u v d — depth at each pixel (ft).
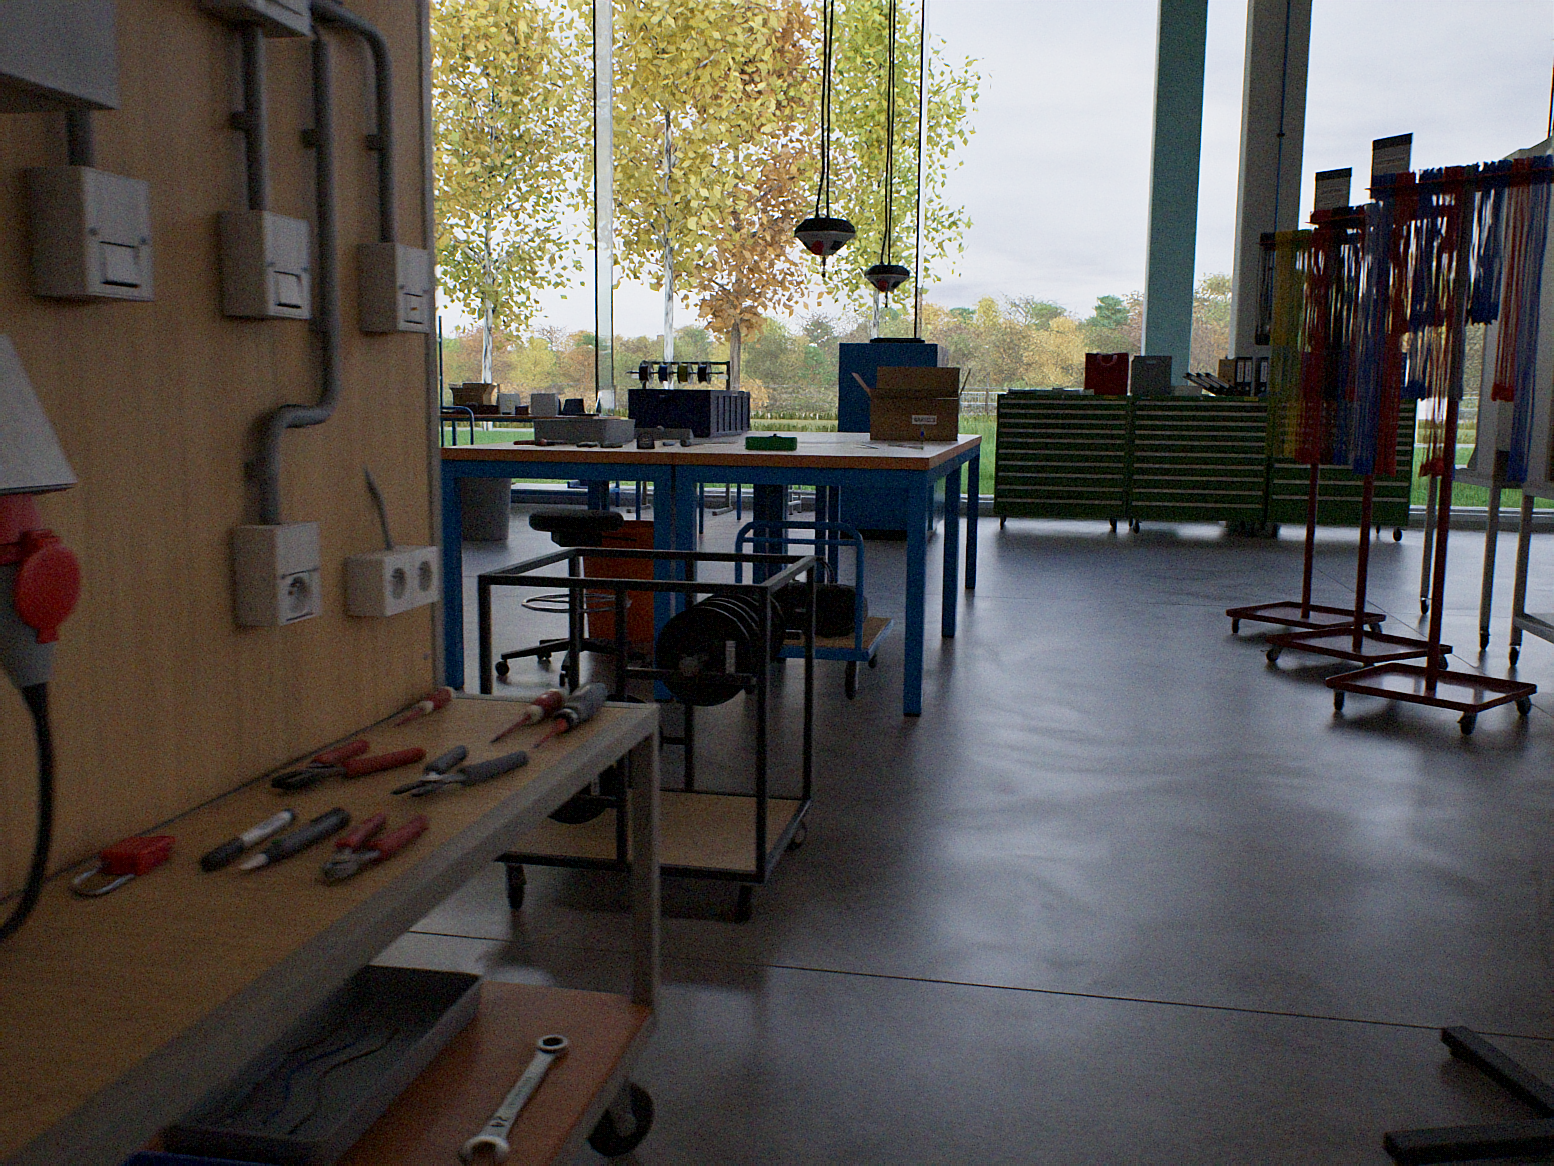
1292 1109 6.444
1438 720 14.521
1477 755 13.073
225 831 4.086
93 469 3.777
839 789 11.671
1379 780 12.155
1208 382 34.465
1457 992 7.758
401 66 5.440
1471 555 30.927
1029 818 10.918
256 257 4.287
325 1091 5.143
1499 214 13.802
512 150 128.718
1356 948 8.372
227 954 3.189
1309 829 10.720
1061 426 35.082
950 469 17.240
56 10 2.598
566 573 25.843
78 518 3.726
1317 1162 5.995
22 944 3.232
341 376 5.072
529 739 5.229
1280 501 34.259
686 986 7.716
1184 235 42.160
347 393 5.120
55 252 3.510
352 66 5.067
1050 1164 5.954
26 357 3.516
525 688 15.575
